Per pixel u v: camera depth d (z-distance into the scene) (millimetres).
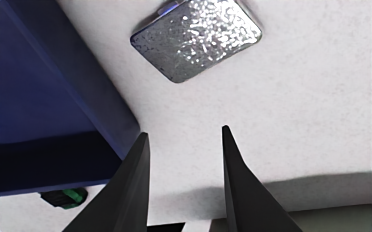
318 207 451
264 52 306
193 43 287
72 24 291
